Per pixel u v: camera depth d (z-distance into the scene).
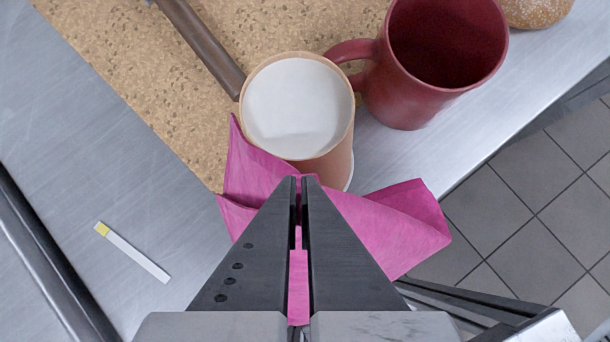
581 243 1.205
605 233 1.210
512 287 1.182
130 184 0.354
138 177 0.355
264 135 0.224
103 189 0.354
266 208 0.140
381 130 0.362
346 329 0.073
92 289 0.337
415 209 0.343
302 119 0.226
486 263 1.196
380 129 0.362
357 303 0.087
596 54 0.374
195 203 0.351
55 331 0.303
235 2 0.385
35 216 0.371
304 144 0.223
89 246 0.344
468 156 0.357
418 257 0.317
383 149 0.359
